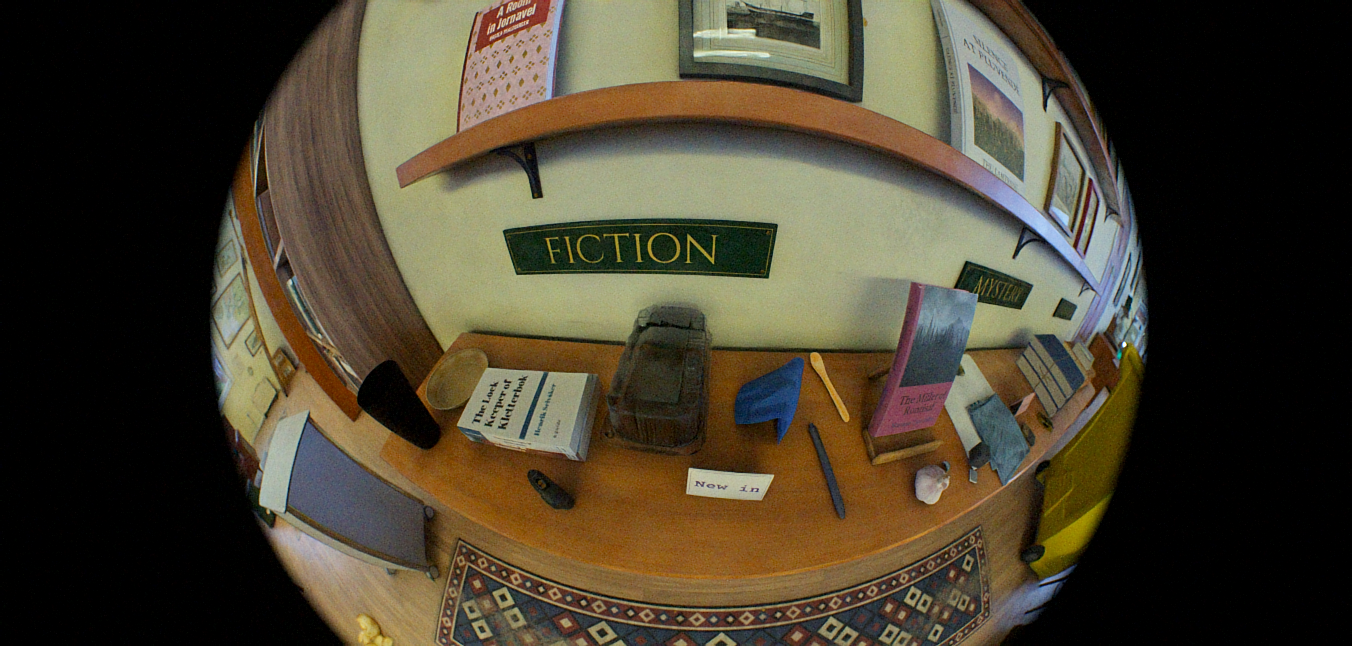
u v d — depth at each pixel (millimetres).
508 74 176
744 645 462
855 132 173
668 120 219
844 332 443
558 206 340
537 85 186
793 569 185
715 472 245
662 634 523
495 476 264
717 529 234
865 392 368
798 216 325
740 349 488
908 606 381
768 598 630
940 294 220
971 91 108
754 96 170
